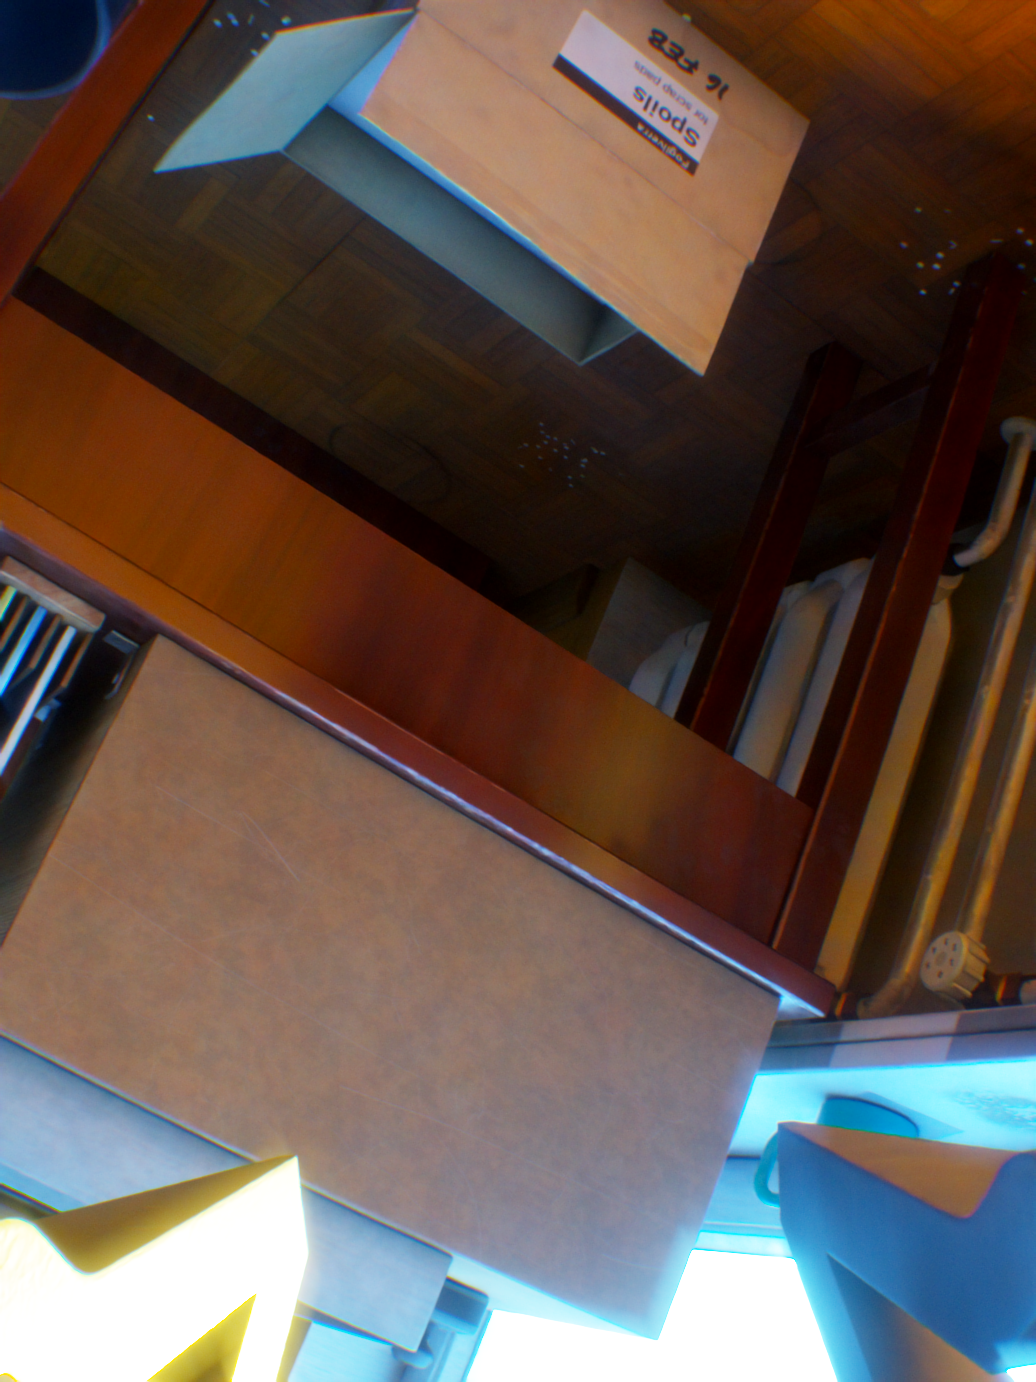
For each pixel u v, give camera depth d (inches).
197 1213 5.29
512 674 45.83
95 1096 38.69
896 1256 4.93
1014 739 56.22
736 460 75.49
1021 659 65.13
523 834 44.14
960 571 65.71
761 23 53.41
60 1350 4.09
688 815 47.65
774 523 62.53
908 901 63.27
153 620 40.55
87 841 39.05
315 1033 40.81
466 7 49.84
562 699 46.42
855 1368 5.44
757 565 61.76
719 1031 46.31
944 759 66.07
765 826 48.85
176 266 77.88
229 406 85.55
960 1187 4.77
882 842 63.17
